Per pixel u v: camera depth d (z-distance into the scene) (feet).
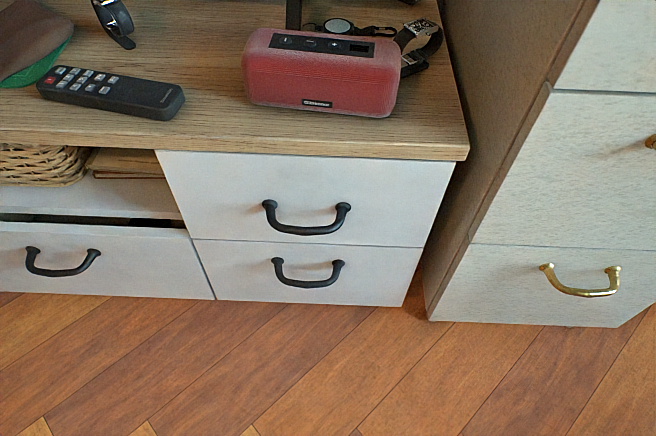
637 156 1.450
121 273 2.394
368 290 2.464
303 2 2.098
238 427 2.520
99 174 2.188
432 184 1.704
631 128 1.353
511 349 2.835
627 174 1.522
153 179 2.207
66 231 2.089
